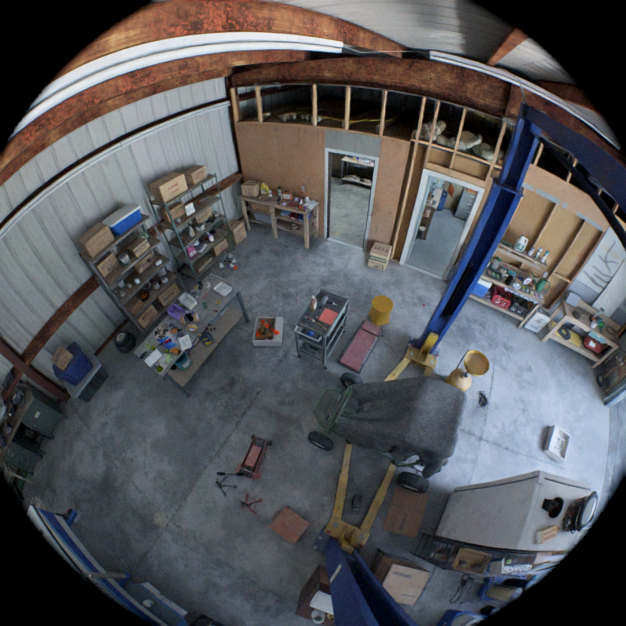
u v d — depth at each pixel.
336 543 2.036
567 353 3.811
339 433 3.109
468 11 0.568
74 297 3.275
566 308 3.411
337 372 3.842
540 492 1.264
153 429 3.238
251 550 2.331
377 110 4.857
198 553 2.238
